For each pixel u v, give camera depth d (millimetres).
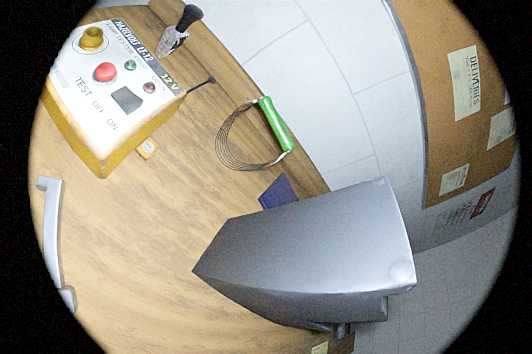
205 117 289
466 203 479
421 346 406
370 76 302
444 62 196
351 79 320
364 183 144
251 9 243
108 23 85
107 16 112
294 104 394
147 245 143
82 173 100
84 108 76
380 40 238
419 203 549
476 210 492
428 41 183
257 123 417
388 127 376
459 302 429
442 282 634
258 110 391
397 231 84
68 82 57
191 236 196
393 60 259
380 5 182
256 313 211
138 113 126
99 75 82
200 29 259
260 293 117
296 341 254
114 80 101
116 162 125
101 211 111
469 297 388
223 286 150
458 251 671
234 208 279
